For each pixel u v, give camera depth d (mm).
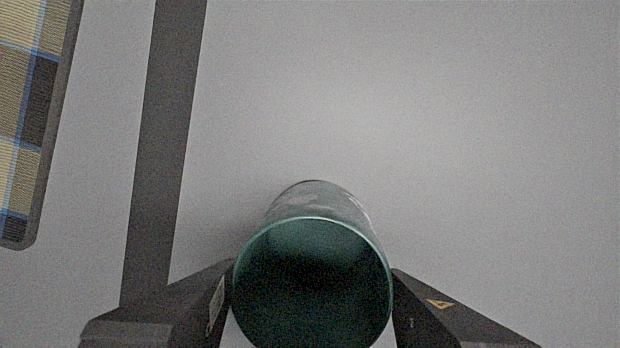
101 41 253
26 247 272
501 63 247
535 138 254
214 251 272
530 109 251
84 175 267
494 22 244
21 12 248
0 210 269
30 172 264
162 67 254
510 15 243
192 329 117
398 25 246
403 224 265
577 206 260
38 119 258
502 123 253
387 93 252
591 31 243
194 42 251
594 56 245
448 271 270
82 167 266
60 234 274
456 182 260
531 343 102
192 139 261
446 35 246
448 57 248
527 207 261
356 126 256
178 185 266
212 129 259
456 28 245
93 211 271
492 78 249
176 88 256
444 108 253
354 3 245
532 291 270
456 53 247
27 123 259
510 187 259
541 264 267
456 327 111
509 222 263
